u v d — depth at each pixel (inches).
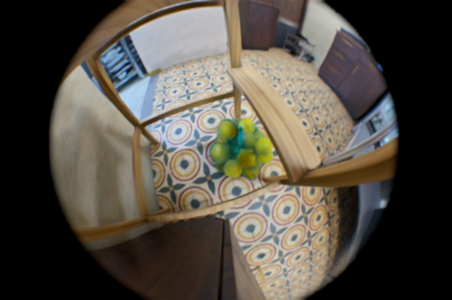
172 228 10.85
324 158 18.31
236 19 4.86
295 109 23.96
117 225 3.60
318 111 24.18
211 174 18.14
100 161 6.40
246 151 12.86
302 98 26.06
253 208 15.60
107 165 7.48
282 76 30.68
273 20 21.46
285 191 16.38
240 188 17.10
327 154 18.64
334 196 14.19
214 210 8.96
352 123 23.30
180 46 27.52
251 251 12.00
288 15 20.12
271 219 14.51
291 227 13.33
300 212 14.34
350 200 12.10
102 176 6.13
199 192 16.91
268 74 30.56
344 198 13.09
